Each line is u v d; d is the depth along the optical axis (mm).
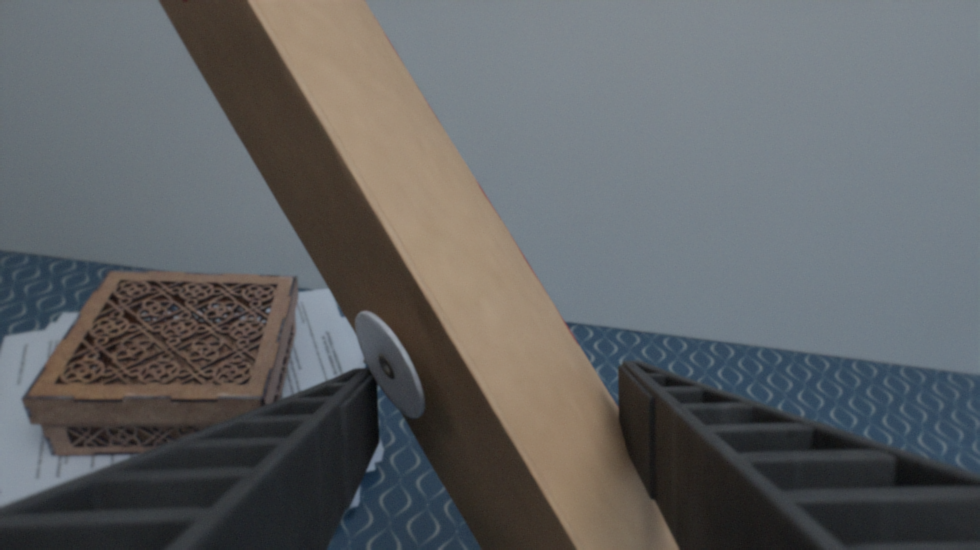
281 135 141
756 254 765
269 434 110
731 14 631
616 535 123
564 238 771
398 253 120
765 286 787
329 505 112
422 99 166
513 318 135
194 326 587
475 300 128
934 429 746
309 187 141
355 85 135
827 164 703
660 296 805
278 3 131
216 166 753
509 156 722
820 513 71
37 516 72
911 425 747
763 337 827
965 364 827
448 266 127
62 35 686
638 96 678
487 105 694
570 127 700
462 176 155
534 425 122
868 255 756
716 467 87
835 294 787
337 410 119
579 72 669
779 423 99
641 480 130
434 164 144
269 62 130
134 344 558
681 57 655
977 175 698
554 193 742
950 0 613
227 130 729
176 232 804
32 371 612
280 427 110
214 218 790
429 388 136
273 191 162
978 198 712
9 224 814
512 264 150
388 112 140
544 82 677
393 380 138
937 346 816
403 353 127
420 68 678
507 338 129
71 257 834
